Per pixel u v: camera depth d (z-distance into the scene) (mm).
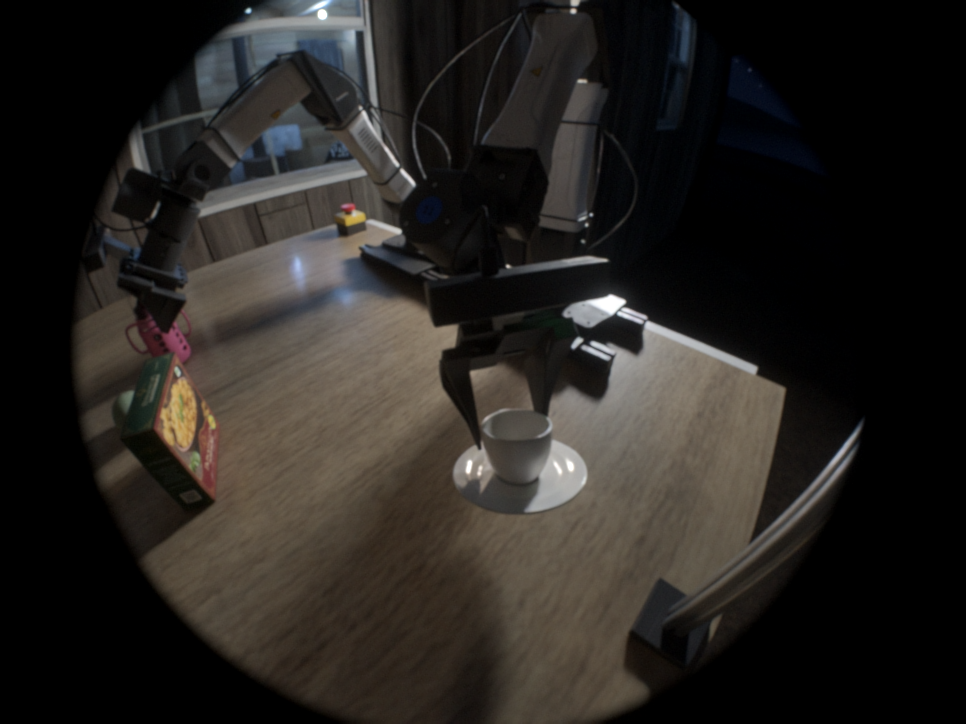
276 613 276
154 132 819
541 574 310
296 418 465
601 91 406
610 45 352
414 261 789
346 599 291
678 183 2822
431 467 405
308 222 1294
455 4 1293
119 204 379
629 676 236
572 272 224
